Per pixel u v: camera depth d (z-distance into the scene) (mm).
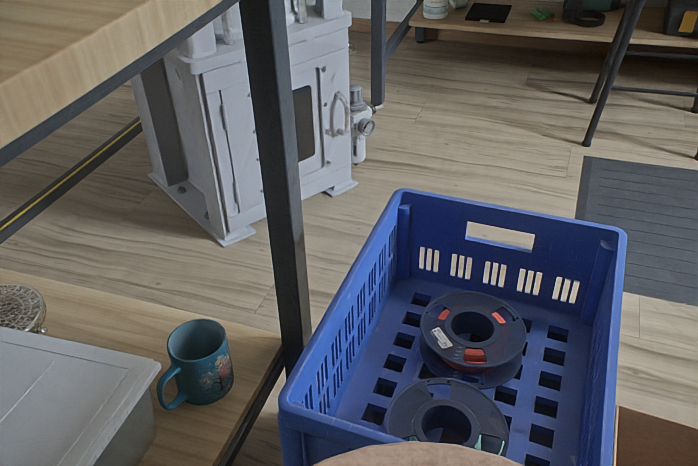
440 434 785
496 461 457
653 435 1032
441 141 2060
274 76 775
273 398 1289
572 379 847
